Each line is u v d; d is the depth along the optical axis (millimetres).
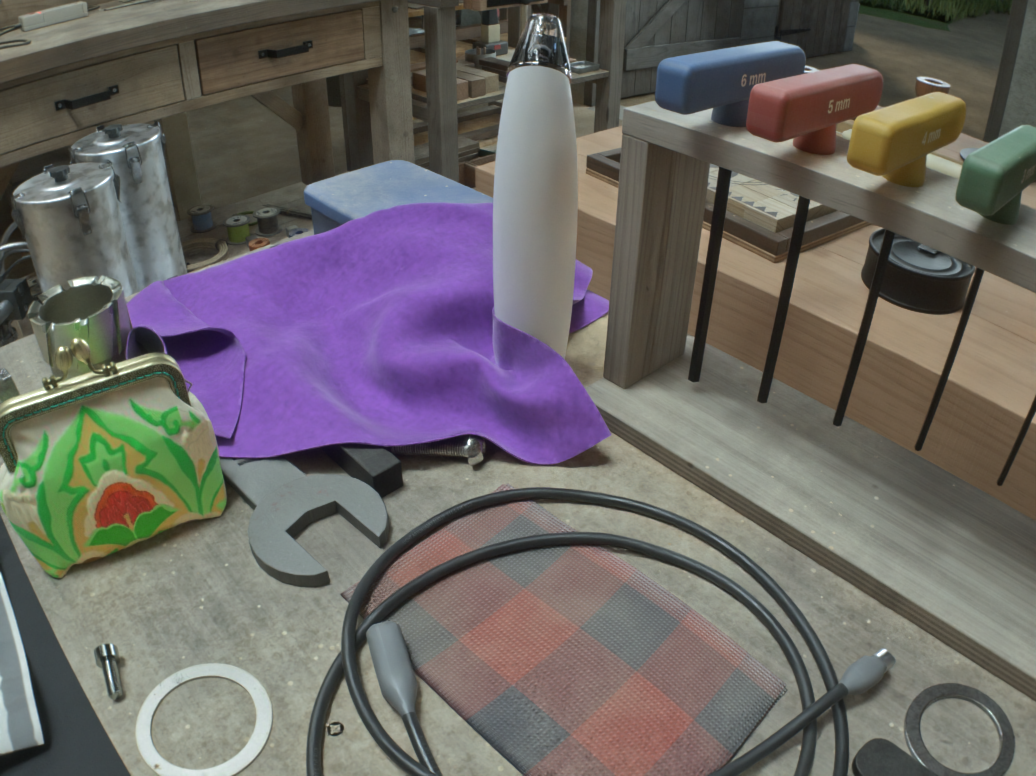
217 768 248
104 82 1405
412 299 444
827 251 594
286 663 288
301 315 479
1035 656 273
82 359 293
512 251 381
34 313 349
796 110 270
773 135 271
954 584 306
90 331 348
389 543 342
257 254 498
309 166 2337
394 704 266
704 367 437
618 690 280
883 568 315
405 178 578
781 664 291
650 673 286
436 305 443
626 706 274
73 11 1525
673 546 343
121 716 262
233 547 336
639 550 335
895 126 242
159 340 377
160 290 465
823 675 282
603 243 638
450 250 482
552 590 319
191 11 1462
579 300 476
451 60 1997
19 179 1986
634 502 358
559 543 337
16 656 272
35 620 293
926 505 346
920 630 302
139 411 311
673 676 285
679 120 329
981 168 222
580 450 379
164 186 1256
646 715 271
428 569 328
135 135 1205
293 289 488
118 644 289
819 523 338
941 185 282
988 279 569
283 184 2925
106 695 269
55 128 1375
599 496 361
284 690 278
